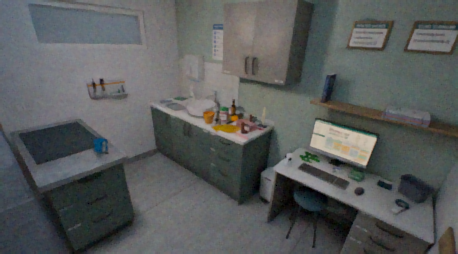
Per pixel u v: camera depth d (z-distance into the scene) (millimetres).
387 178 1888
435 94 1508
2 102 1985
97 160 1722
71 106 2409
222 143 2336
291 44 1752
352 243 1695
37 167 1598
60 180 1472
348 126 1806
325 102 1883
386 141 1801
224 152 2363
